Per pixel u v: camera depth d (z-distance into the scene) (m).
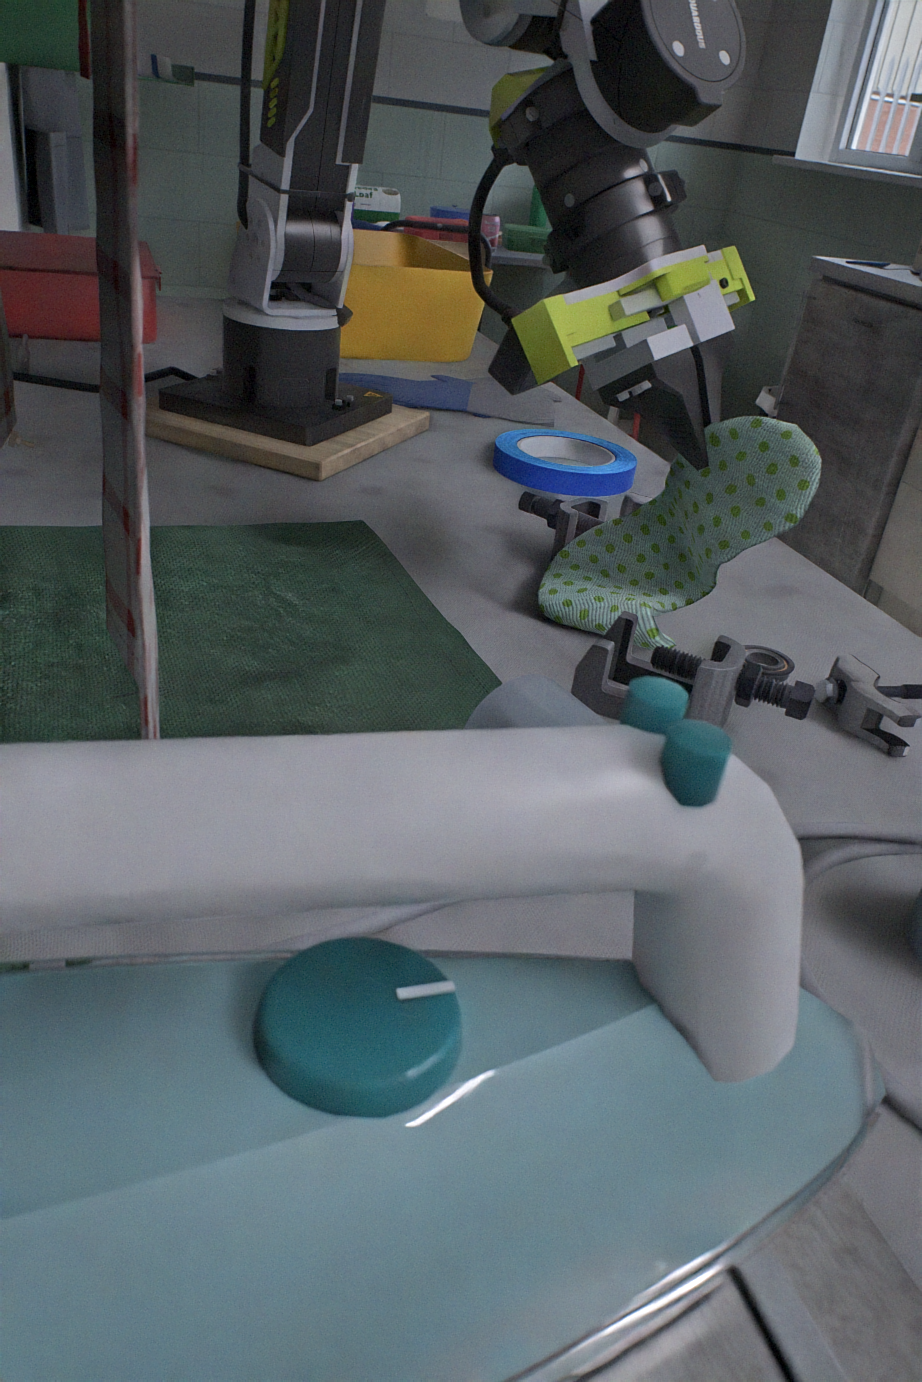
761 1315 0.245
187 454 0.794
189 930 0.357
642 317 0.519
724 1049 0.220
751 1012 0.215
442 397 1.004
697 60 0.446
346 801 0.165
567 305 0.480
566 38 0.466
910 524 2.726
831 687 0.540
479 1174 0.194
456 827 0.170
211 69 3.566
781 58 3.979
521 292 4.289
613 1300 0.223
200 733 0.456
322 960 0.212
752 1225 0.252
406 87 3.777
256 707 0.480
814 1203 0.268
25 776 0.152
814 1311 0.250
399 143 3.864
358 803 0.165
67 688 0.474
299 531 0.628
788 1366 0.236
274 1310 0.177
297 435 0.790
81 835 0.151
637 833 0.182
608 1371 0.233
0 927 0.154
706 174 4.272
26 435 0.789
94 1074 0.190
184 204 3.751
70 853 0.150
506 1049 0.207
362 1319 0.185
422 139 3.881
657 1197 0.219
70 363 0.986
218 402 0.813
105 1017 0.202
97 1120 0.182
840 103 3.886
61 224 3.145
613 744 0.187
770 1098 0.237
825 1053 0.251
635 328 0.512
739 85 4.131
